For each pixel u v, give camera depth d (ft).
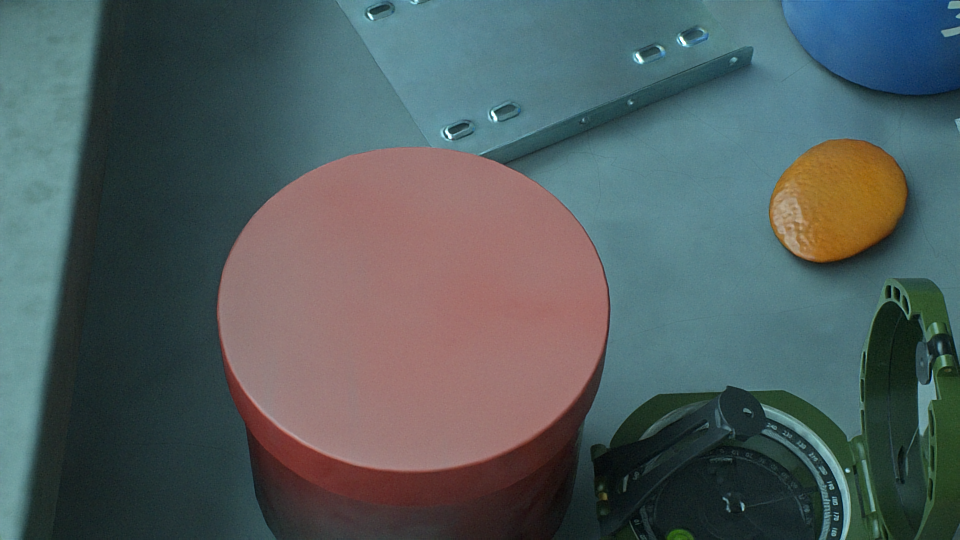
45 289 1.667
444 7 2.374
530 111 2.285
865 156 2.217
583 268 1.805
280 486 1.845
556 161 2.248
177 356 2.094
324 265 1.804
